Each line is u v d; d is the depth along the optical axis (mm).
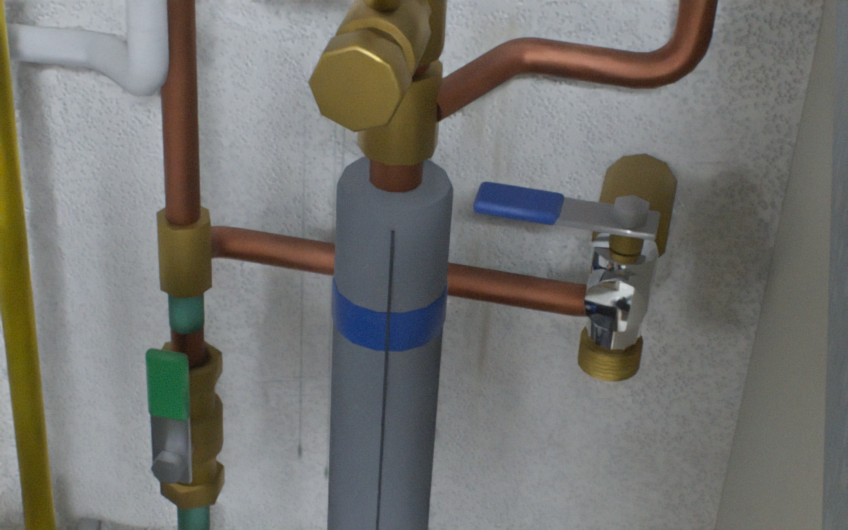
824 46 611
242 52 723
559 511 832
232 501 875
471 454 823
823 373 417
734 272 733
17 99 761
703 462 795
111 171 773
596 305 642
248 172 757
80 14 729
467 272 730
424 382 710
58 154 774
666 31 676
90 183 779
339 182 670
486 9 687
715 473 798
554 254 747
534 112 709
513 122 714
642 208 635
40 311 830
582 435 802
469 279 729
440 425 817
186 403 724
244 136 747
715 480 800
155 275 802
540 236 744
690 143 702
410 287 675
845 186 315
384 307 679
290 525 876
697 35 641
